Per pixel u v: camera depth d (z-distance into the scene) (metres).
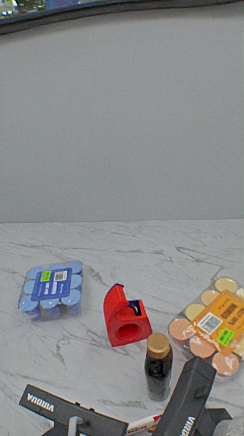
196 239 0.762
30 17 0.535
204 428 0.248
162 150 0.724
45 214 0.895
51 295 0.577
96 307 0.606
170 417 0.236
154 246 0.756
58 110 0.693
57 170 0.794
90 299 0.626
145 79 0.628
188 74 0.610
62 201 0.857
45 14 0.529
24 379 0.480
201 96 0.635
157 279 0.655
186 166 0.743
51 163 0.783
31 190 0.846
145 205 0.831
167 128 0.689
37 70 0.637
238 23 0.523
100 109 0.680
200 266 0.676
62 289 0.587
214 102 0.639
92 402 0.439
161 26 0.552
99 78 0.637
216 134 0.684
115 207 0.847
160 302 0.599
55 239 0.829
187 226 0.816
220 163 0.727
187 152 0.720
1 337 0.562
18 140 0.753
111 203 0.840
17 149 0.769
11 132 0.741
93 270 0.702
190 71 0.605
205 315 0.499
